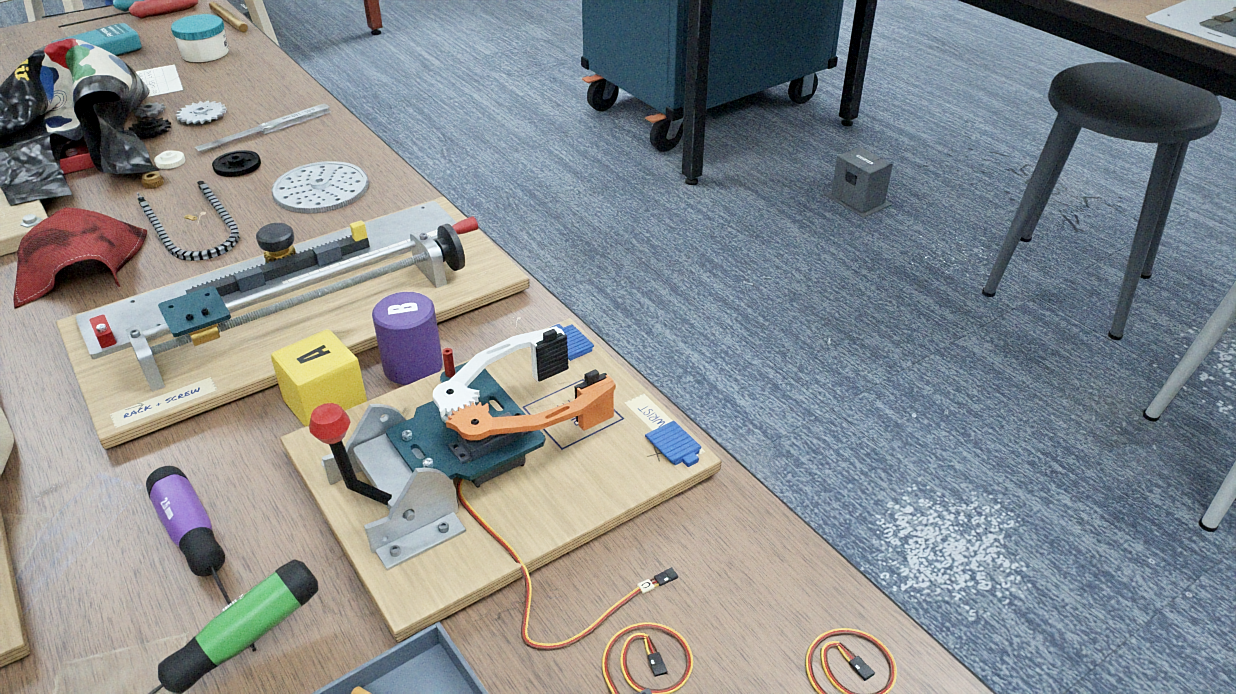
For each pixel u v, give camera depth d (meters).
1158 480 1.680
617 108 2.818
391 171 1.038
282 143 1.089
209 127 1.121
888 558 1.554
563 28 3.295
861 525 1.607
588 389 0.664
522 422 0.640
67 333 0.799
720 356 1.947
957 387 1.870
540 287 0.872
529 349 0.779
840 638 0.589
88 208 0.983
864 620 0.599
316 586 0.580
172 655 0.551
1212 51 1.281
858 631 0.591
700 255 2.226
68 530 0.658
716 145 2.638
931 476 1.691
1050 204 2.390
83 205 0.988
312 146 1.083
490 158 2.590
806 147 2.626
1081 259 2.204
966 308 2.064
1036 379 1.887
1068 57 3.080
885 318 2.039
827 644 0.584
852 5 3.444
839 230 2.305
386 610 0.588
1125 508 1.632
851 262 2.201
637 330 2.013
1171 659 1.409
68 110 1.109
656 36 2.421
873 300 2.089
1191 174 2.500
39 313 0.847
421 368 0.762
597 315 2.054
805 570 0.628
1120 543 1.574
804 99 2.824
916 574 1.529
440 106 2.836
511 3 3.481
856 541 1.581
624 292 2.117
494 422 0.640
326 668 0.575
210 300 0.762
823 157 2.582
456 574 0.608
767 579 0.623
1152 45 1.342
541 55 3.119
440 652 0.580
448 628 0.596
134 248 0.914
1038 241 2.262
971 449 1.741
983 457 1.725
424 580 0.605
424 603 0.591
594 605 0.609
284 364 0.715
